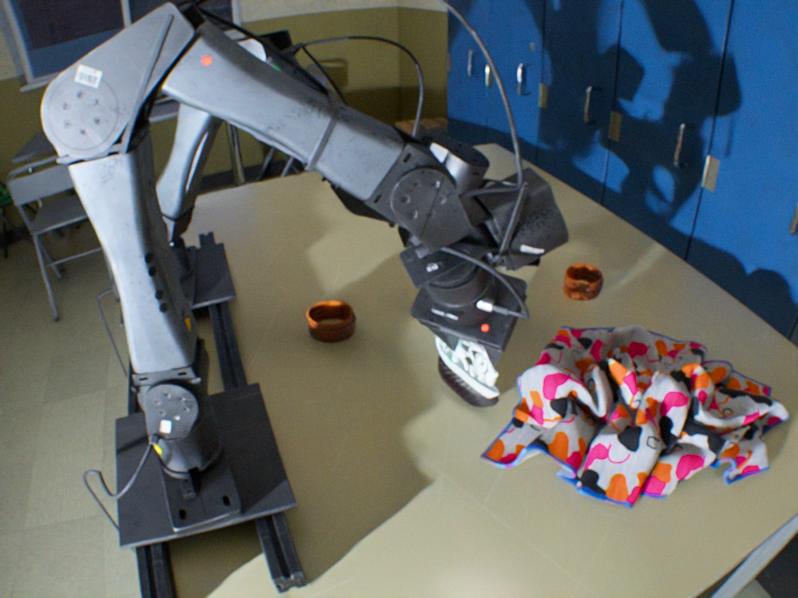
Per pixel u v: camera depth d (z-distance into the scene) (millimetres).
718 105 851
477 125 1796
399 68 3475
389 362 716
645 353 677
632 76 1050
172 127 3120
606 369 617
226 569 465
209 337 769
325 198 1167
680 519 487
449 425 621
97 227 344
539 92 1394
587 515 507
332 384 684
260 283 887
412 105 3449
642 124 1073
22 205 2926
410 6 3045
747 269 895
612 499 509
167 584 417
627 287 850
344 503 534
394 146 367
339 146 357
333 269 916
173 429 459
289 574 439
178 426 458
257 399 611
